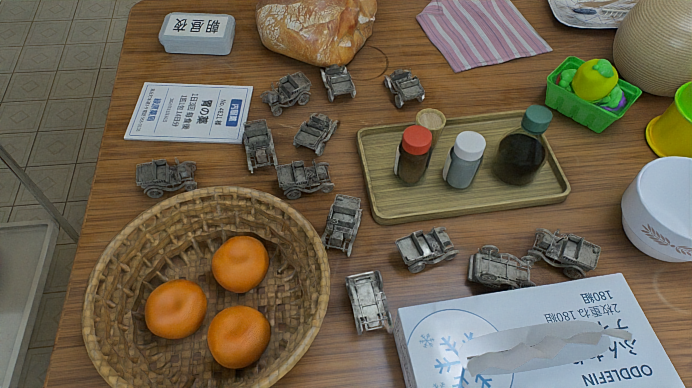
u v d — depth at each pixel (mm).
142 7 902
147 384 472
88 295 507
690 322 579
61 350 554
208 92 777
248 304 581
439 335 499
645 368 484
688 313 585
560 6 891
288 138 731
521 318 511
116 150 715
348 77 754
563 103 743
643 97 784
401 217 635
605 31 875
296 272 592
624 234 644
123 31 2013
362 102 774
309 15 764
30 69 1881
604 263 620
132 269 559
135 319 560
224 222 607
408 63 826
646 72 732
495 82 802
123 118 750
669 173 626
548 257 624
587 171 701
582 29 878
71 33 2001
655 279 609
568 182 668
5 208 1534
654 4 719
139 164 659
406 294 594
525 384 474
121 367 481
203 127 736
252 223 601
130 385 460
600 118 714
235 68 815
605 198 675
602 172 700
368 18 815
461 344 495
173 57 828
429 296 593
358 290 573
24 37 1982
